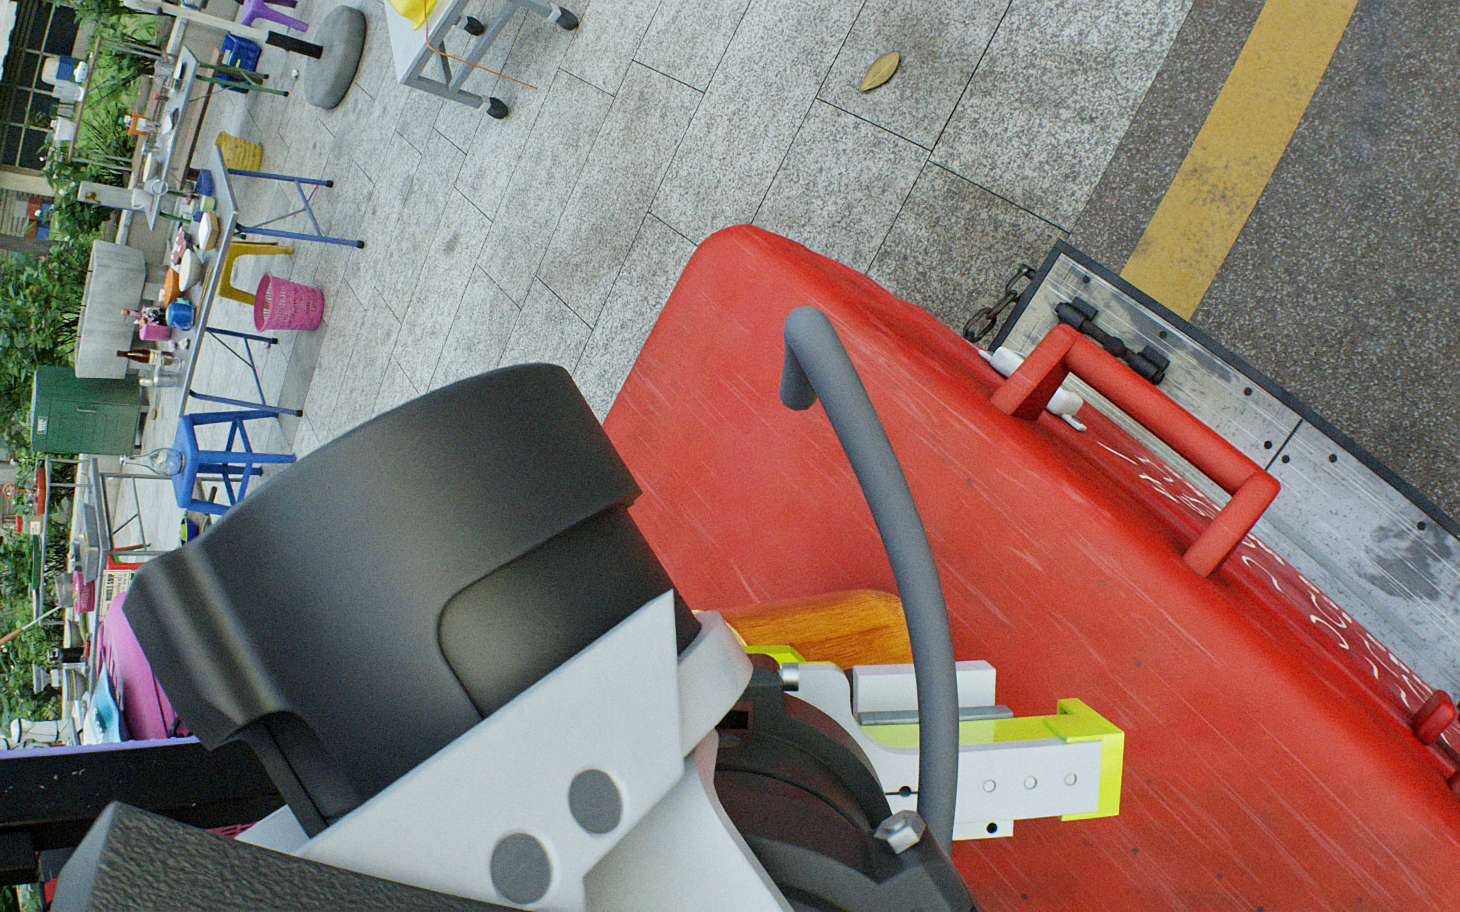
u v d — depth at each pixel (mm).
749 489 410
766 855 92
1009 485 320
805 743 146
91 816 482
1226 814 249
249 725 88
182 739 587
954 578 333
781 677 153
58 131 4397
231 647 79
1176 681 268
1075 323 825
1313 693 240
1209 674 260
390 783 77
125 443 5744
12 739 3928
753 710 147
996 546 321
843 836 100
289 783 92
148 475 3390
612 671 79
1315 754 232
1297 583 534
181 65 3607
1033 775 179
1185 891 254
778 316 405
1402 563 609
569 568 91
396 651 78
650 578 101
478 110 2260
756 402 411
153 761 548
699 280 443
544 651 85
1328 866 221
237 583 80
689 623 104
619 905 84
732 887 83
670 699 82
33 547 3092
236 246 3338
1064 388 426
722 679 95
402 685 78
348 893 50
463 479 85
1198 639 265
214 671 77
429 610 80
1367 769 220
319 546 79
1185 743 263
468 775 64
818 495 382
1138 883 266
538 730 70
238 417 3322
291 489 79
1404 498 612
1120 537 292
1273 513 696
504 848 63
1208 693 259
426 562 81
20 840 439
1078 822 286
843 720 182
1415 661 591
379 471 82
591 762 72
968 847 315
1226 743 253
